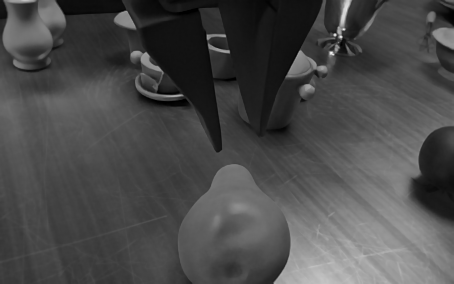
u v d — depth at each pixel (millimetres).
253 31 160
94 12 635
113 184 309
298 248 282
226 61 455
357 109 463
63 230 267
